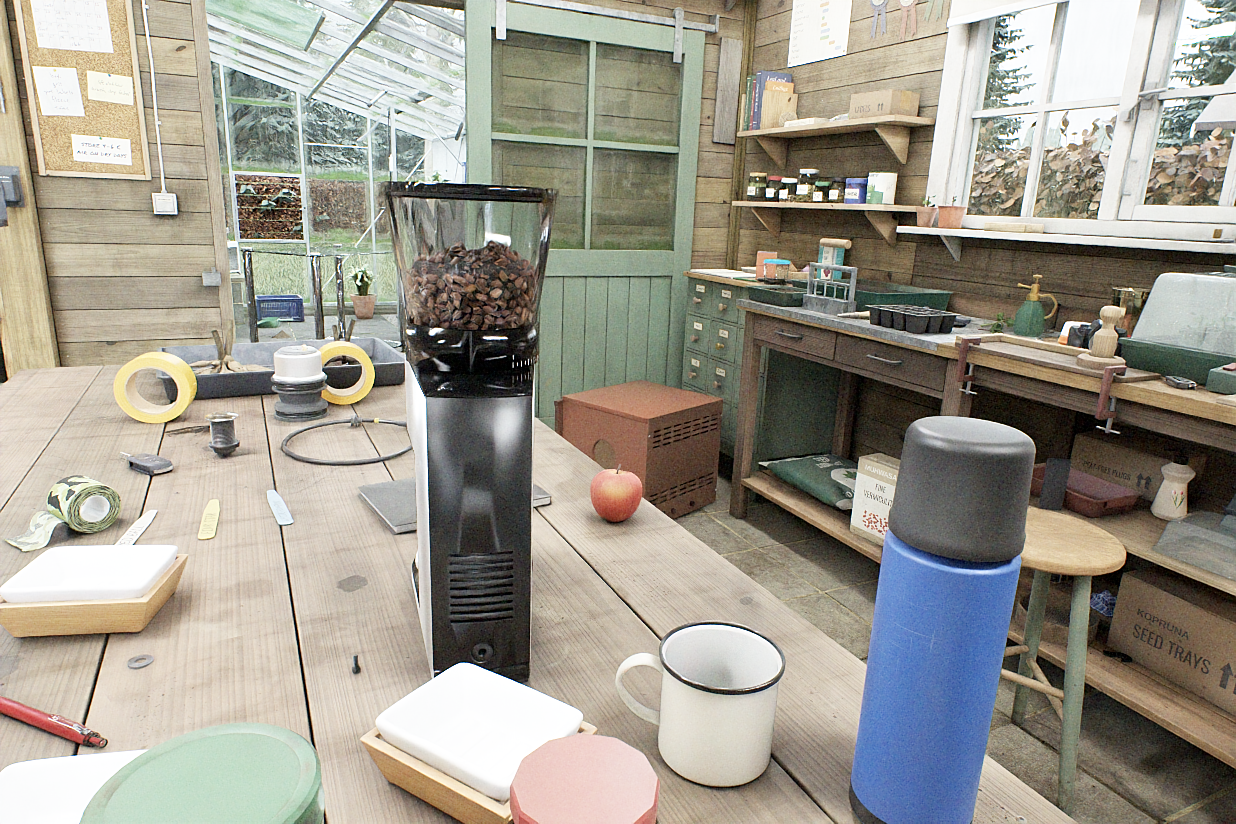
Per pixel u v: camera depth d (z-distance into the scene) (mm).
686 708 523
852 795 514
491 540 593
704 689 509
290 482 1058
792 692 641
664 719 546
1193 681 1757
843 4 3120
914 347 2162
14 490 996
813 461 2988
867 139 3068
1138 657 1871
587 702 618
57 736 555
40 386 1502
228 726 353
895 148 2859
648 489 2886
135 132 2751
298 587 778
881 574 477
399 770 502
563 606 764
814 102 3327
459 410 562
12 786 451
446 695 557
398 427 1332
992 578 432
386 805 504
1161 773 1751
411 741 494
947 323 2256
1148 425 1652
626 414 2864
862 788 500
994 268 2599
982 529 425
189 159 2849
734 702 511
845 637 2261
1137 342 1773
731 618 753
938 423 456
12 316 2668
